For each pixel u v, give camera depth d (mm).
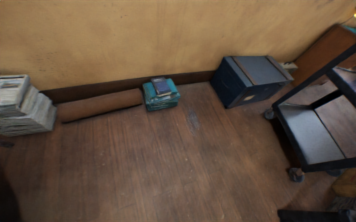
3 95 571
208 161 960
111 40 726
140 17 674
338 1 1007
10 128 702
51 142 804
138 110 1072
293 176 975
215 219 765
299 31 1203
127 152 880
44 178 696
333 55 1331
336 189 1013
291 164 1085
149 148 926
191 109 1185
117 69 918
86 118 943
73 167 760
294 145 993
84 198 691
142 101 1126
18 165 697
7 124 675
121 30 698
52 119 851
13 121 665
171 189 813
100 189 732
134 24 695
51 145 795
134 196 751
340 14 1167
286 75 1184
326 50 1377
